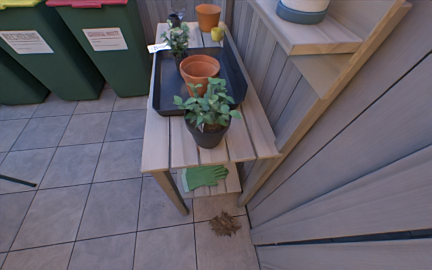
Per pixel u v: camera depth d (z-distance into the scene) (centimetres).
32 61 140.3
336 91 33.8
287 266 67.4
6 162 140.1
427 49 22.0
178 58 73.0
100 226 115.0
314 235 46.3
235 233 113.3
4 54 143.0
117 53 144.6
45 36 125.8
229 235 111.3
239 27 97.4
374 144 29.7
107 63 150.5
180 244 110.3
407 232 118.4
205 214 121.3
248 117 62.9
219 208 124.0
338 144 37.3
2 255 104.2
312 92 36.2
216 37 94.8
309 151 47.4
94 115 173.1
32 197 124.6
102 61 148.2
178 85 72.0
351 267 37.1
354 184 32.7
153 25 185.4
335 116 37.5
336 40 24.1
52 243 108.6
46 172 136.1
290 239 59.8
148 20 180.9
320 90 33.9
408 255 26.3
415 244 25.3
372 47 26.4
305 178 50.2
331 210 39.3
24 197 124.5
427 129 22.7
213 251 108.6
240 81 61.5
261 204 90.4
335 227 38.6
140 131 162.9
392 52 25.8
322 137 41.9
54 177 133.9
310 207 46.8
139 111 178.2
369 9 23.5
